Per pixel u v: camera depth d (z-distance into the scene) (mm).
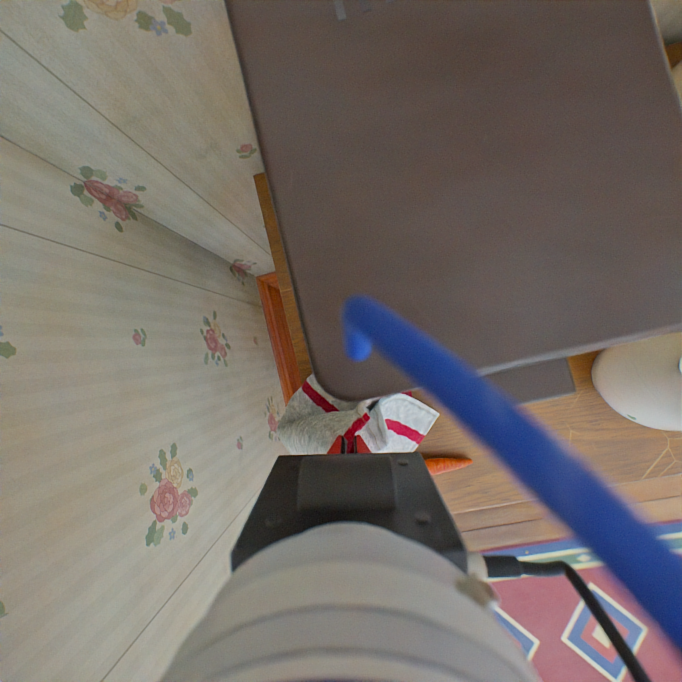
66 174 420
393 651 58
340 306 159
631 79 144
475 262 151
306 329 161
